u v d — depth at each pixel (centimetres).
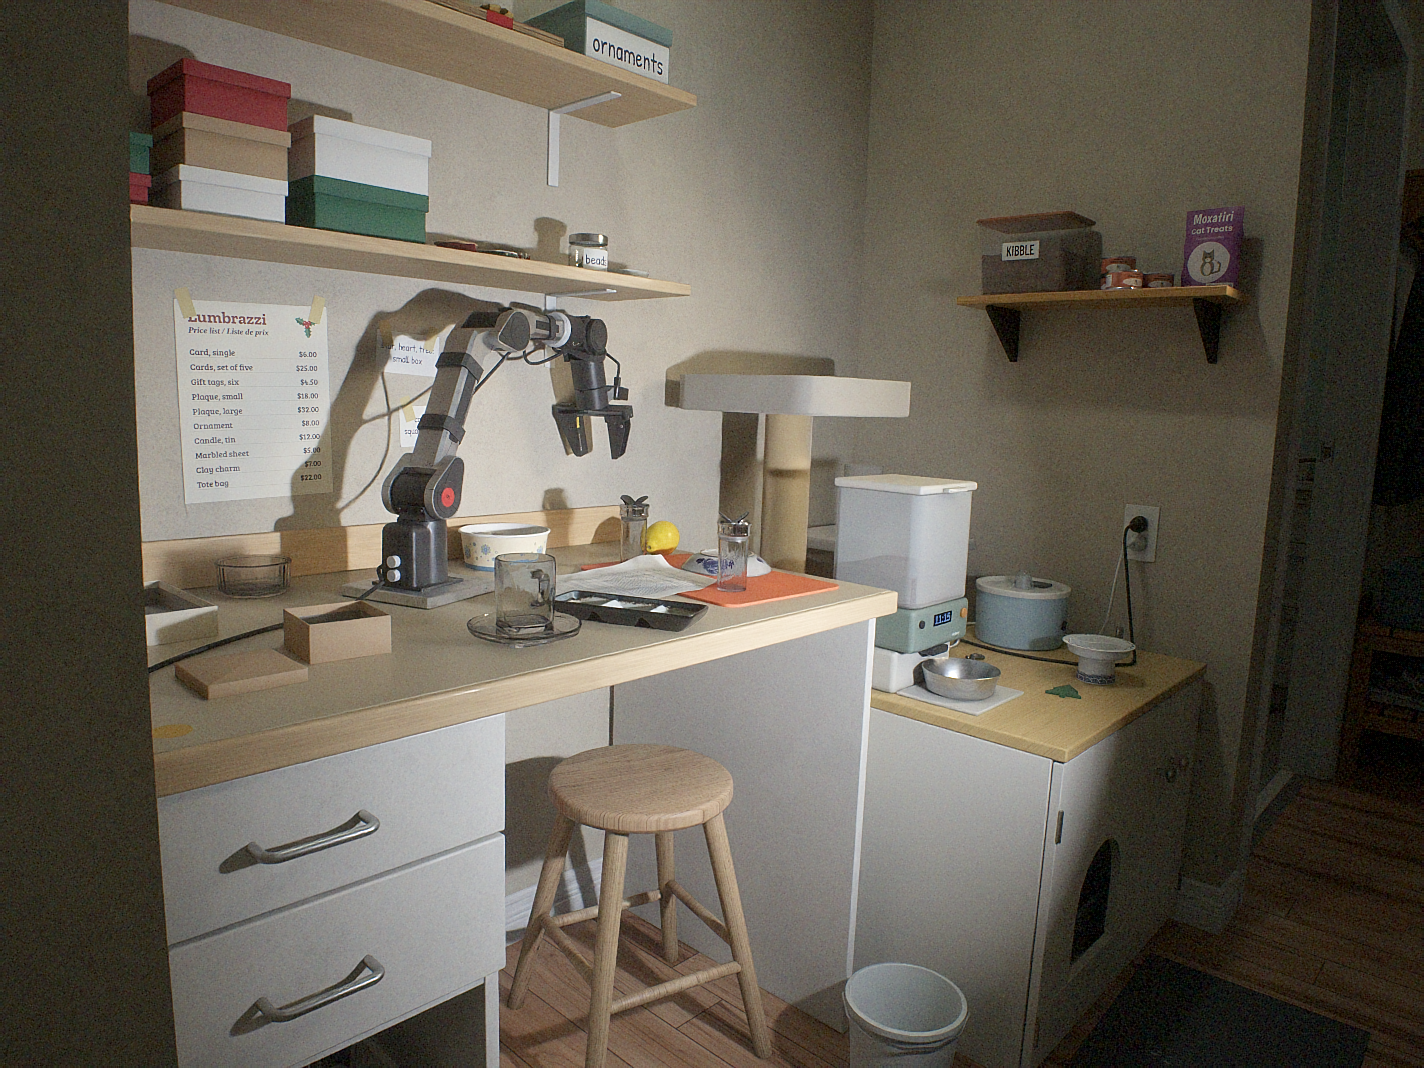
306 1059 85.9
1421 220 279.3
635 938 182.3
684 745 176.9
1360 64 247.8
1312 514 268.8
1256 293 176.0
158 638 101.2
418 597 123.0
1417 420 256.7
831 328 230.5
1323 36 173.6
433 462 129.3
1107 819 153.3
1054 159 200.9
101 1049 39.6
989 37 208.6
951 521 160.4
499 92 155.1
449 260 130.0
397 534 126.5
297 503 140.7
